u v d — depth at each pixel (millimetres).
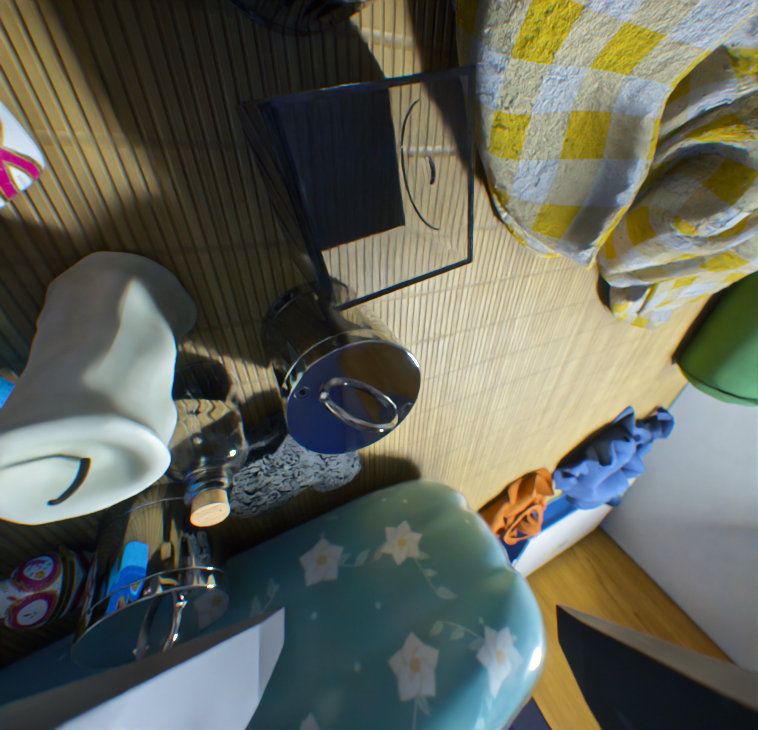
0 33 111
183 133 145
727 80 167
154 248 163
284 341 176
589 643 74
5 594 195
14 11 110
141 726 51
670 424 783
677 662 56
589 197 186
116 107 132
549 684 911
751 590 898
